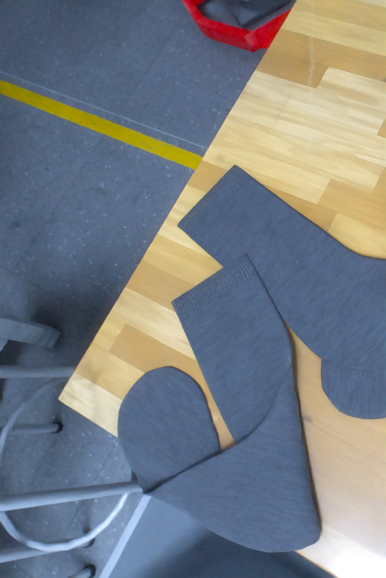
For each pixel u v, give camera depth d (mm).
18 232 1574
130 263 1459
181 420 394
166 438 390
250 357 401
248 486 365
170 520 817
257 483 363
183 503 372
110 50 1768
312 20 511
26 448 1328
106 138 1635
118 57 1749
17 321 1266
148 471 395
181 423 393
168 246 453
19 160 1675
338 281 408
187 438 388
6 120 1749
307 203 441
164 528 809
